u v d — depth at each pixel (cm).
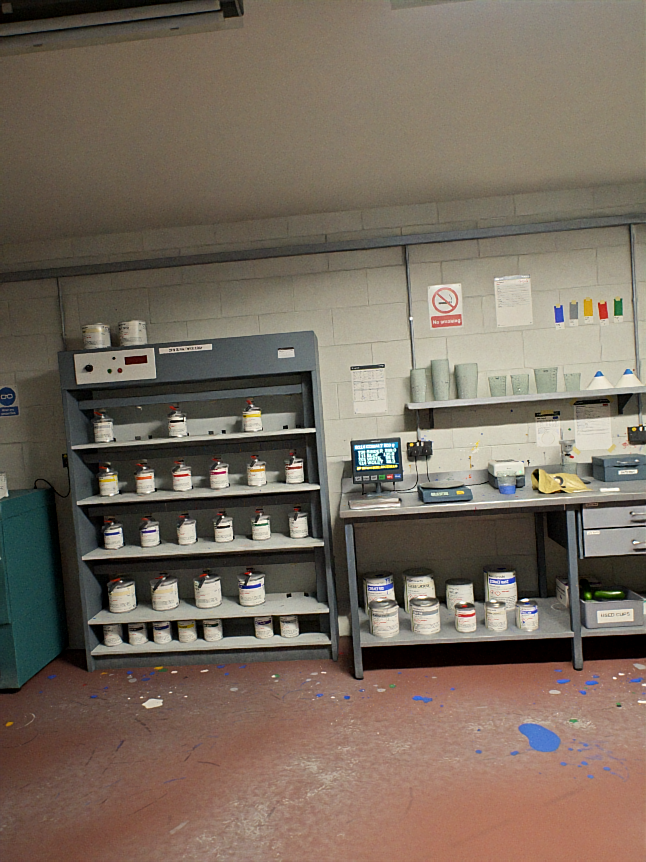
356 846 197.0
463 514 307.8
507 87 230.7
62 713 303.1
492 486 352.0
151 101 221.6
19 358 381.1
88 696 319.8
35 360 380.5
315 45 194.7
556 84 231.2
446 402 342.2
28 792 239.5
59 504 384.4
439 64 211.2
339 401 369.3
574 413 360.4
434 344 363.8
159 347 337.9
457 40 197.8
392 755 246.1
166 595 357.2
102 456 357.8
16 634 328.0
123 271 372.9
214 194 320.0
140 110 227.4
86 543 354.8
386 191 335.0
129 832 211.8
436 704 284.4
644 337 355.6
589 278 355.9
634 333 355.8
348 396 368.8
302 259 366.3
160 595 356.6
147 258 372.4
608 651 327.3
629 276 354.3
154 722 287.3
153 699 310.9
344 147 273.6
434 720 270.4
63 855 202.9
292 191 324.1
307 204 346.7
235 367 335.7
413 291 362.9
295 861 192.5
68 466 345.5
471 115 251.6
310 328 368.1
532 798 213.9
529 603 316.8
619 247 353.8
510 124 262.7
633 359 356.6
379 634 319.2
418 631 318.7
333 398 369.5
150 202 324.7
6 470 385.5
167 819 217.2
